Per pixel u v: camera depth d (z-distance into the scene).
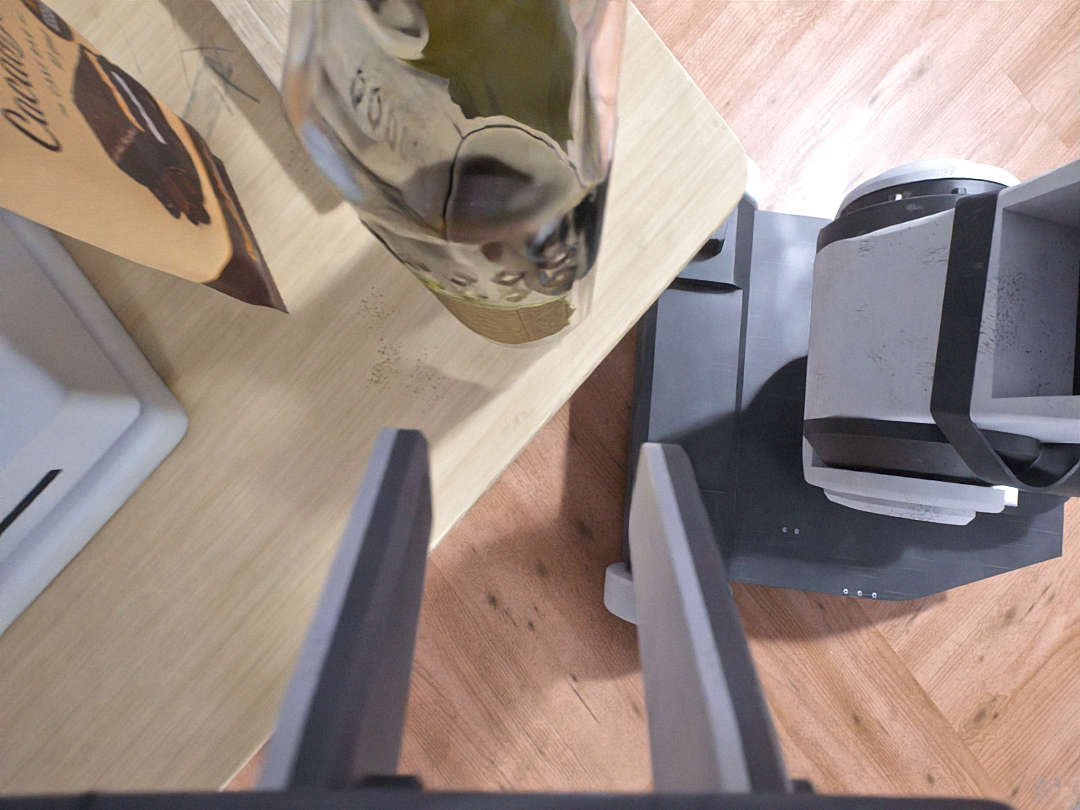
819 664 0.990
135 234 0.196
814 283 0.429
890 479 0.367
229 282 0.249
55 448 0.237
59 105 0.170
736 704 0.069
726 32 1.034
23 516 0.252
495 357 0.293
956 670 0.987
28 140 0.155
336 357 0.295
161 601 0.291
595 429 1.011
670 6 1.038
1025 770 0.979
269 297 0.275
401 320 0.295
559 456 1.010
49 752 0.289
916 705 0.985
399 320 0.295
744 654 0.075
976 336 0.307
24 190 0.158
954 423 0.319
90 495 0.266
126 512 0.293
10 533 0.253
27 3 0.178
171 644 0.290
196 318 0.296
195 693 0.289
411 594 0.094
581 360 0.293
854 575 0.827
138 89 0.223
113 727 0.289
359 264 0.296
